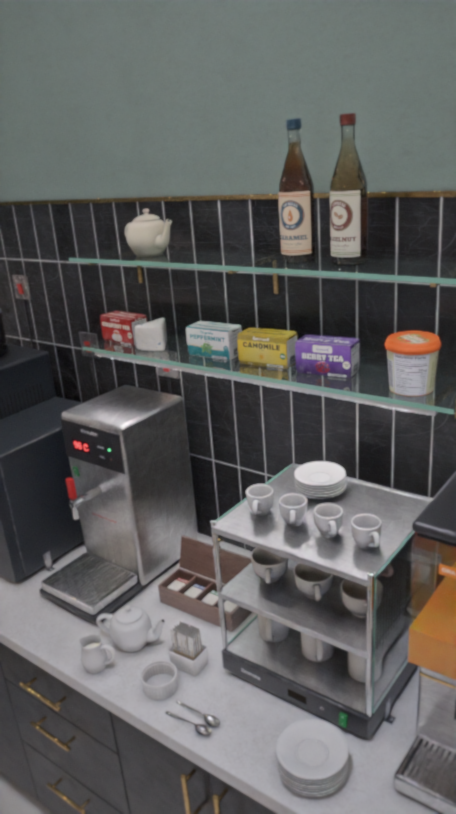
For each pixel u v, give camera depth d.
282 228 1.487
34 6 1.908
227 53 1.589
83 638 1.687
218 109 1.658
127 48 1.761
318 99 1.492
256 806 1.411
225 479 2.093
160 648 1.751
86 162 1.996
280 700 1.555
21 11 1.946
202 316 1.919
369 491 1.580
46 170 2.115
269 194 1.644
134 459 1.842
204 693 1.593
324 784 1.288
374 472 1.742
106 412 1.887
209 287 1.866
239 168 1.680
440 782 1.268
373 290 1.567
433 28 1.297
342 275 1.364
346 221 1.385
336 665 1.541
